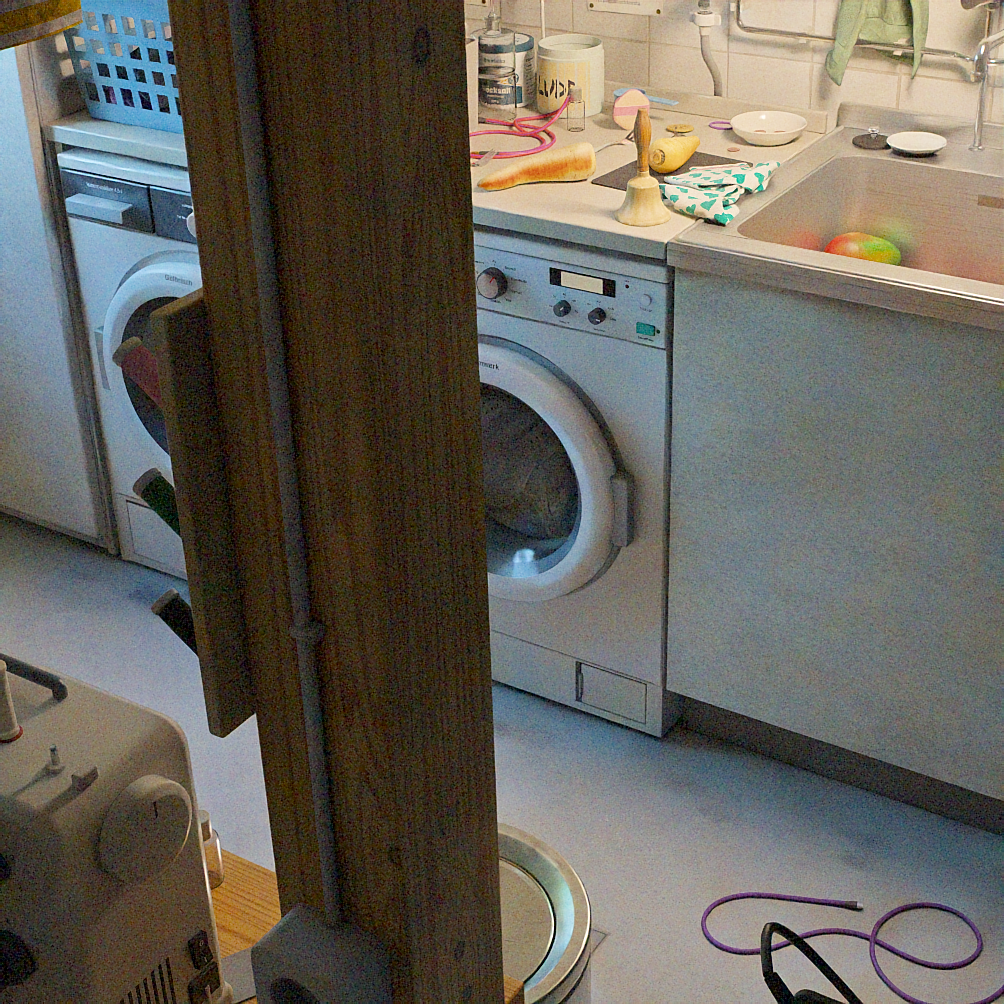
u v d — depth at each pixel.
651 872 2.574
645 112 2.383
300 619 0.854
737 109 2.845
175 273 2.896
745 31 2.810
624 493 2.608
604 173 2.639
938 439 2.304
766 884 2.543
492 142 2.794
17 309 3.189
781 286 2.309
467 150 0.795
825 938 2.441
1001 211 2.593
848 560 2.469
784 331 2.362
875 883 2.537
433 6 0.745
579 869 2.585
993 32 2.625
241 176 0.757
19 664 1.250
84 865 1.153
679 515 2.603
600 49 2.869
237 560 0.875
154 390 0.852
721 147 2.735
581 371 2.590
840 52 2.701
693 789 2.742
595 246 2.506
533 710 2.941
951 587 2.394
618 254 2.475
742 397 2.448
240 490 0.850
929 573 2.404
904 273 2.247
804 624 2.563
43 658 3.126
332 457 0.803
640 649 2.771
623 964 2.409
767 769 2.780
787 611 2.570
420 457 0.826
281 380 0.790
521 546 2.874
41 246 3.073
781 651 2.609
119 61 2.874
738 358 2.423
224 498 0.861
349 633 0.852
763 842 2.625
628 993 2.360
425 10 0.740
